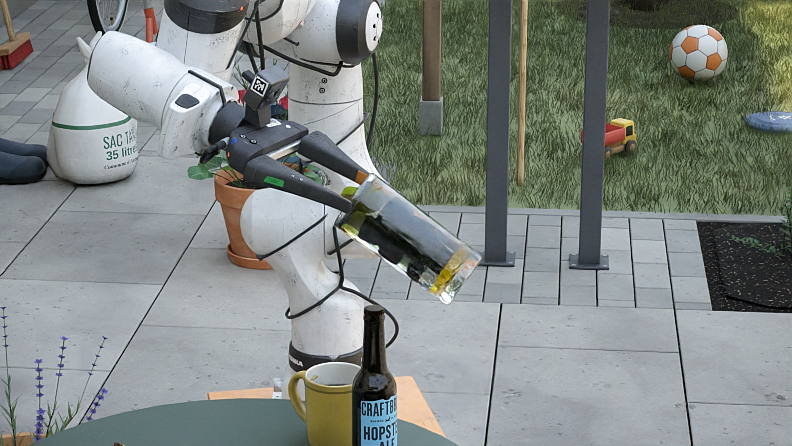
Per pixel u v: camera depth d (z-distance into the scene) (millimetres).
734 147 6314
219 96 2135
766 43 7804
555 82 7162
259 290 4984
